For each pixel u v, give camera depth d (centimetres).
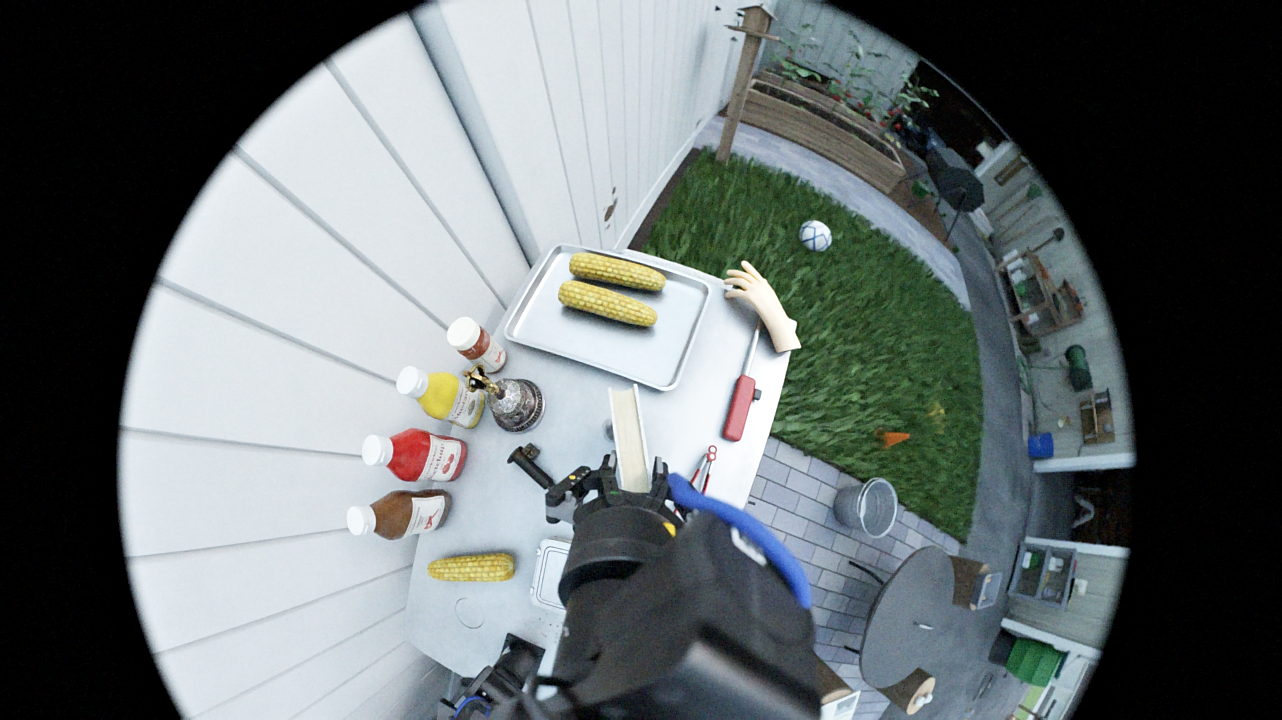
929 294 134.9
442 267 42.0
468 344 37.4
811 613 8.2
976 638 122.2
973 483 123.4
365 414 40.0
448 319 51.4
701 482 47.8
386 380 42.8
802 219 131.8
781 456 133.1
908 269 128.0
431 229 34.1
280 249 11.6
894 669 86.2
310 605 32.2
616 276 45.7
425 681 85.9
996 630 120.5
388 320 36.6
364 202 19.2
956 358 132.6
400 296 36.5
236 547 16.2
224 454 13.5
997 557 125.1
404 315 39.6
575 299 45.2
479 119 21.8
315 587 33.7
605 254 47.5
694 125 115.3
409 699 73.6
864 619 128.7
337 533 39.3
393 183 21.1
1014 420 128.9
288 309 17.6
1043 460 108.5
